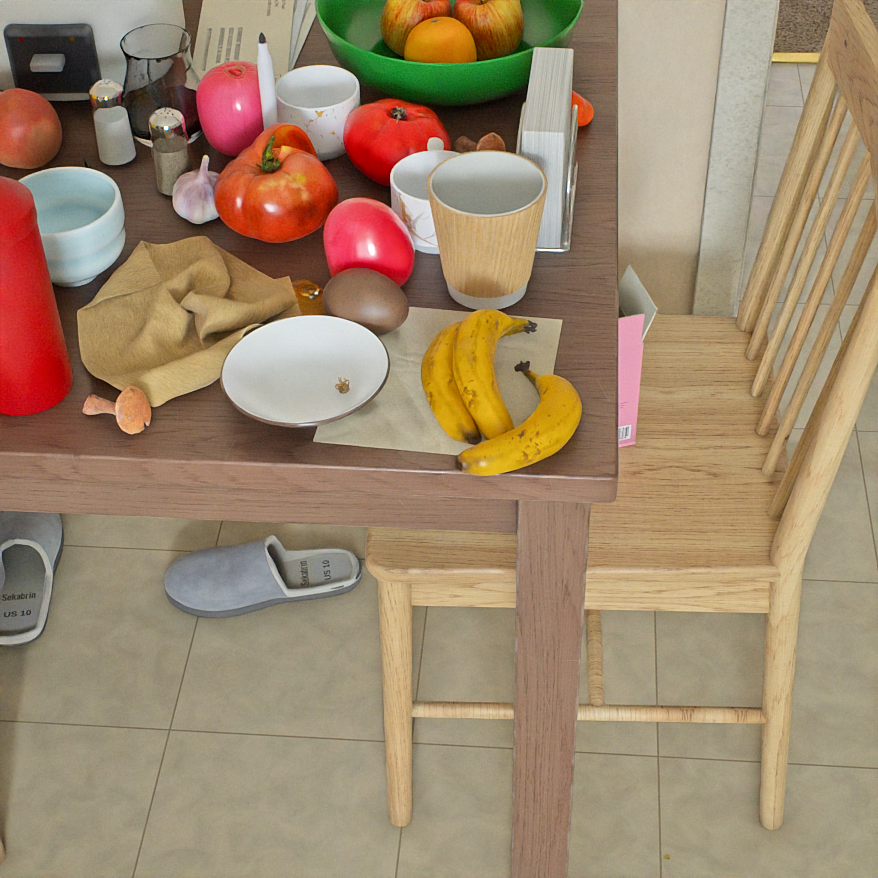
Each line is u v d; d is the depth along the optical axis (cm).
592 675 180.5
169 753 199.1
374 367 133.0
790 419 162.4
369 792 194.3
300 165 145.3
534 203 134.8
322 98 163.1
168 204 155.1
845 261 270.2
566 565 136.3
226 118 155.8
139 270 146.0
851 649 209.0
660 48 192.2
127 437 130.8
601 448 128.7
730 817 190.6
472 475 127.2
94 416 132.8
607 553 160.4
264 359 135.4
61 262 140.2
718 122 197.0
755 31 188.4
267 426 131.5
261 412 130.6
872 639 210.1
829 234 276.0
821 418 146.7
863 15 153.6
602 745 198.6
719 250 210.0
